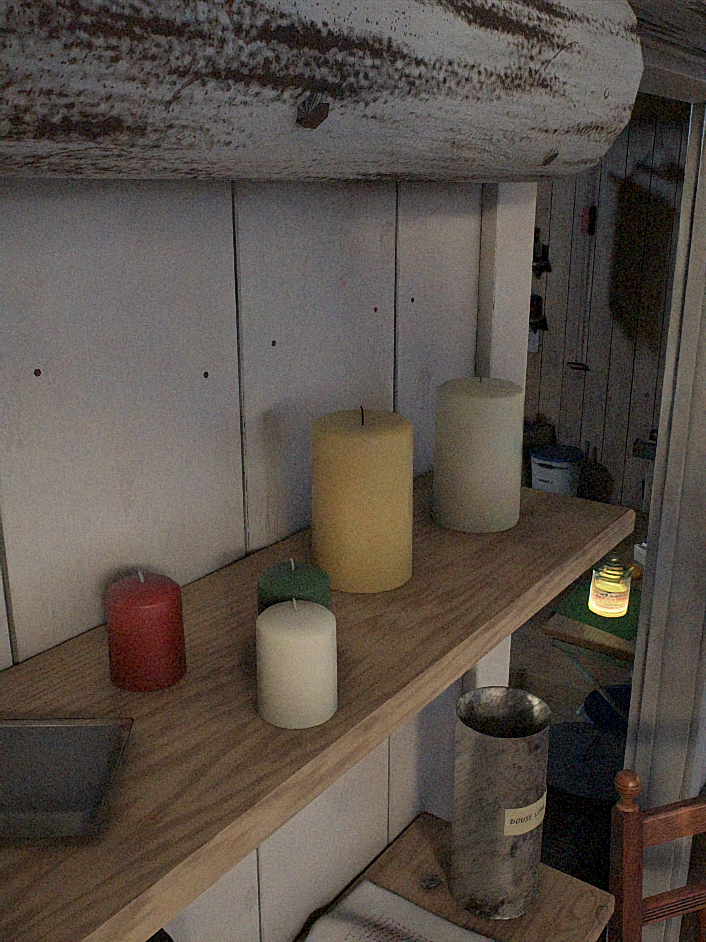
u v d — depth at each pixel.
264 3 0.354
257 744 0.405
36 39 0.283
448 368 0.791
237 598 0.547
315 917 0.773
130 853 0.340
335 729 0.416
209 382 0.556
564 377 5.466
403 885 0.804
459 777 0.753
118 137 0.340
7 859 0.337
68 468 0.482
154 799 0.369
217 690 0.448
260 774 0.385
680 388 1.663
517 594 0.553
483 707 0.789
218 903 0.657
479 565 0.594
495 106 0.520
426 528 0.658
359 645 0.492
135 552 0.531
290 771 0.387
